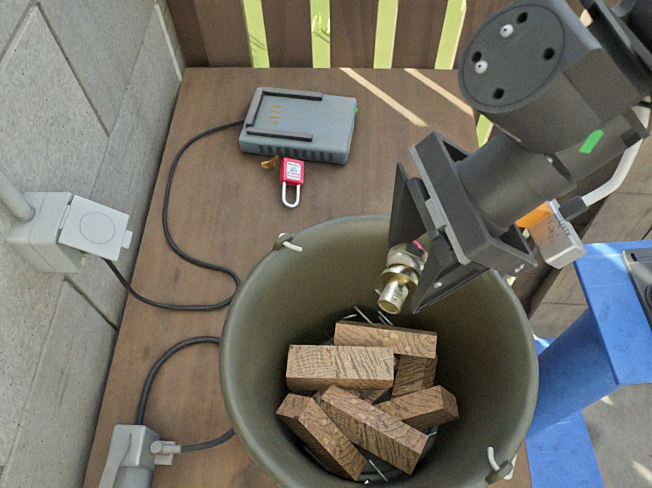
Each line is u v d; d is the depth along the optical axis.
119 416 0.715
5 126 0.558
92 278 0.773
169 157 0.958
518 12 0.253
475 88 0.263
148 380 0.727
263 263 0.567
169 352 0.753
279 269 0.578
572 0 0.966
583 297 1.529
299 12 1.013
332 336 0.766
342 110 0.949
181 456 0.686
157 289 0.817
